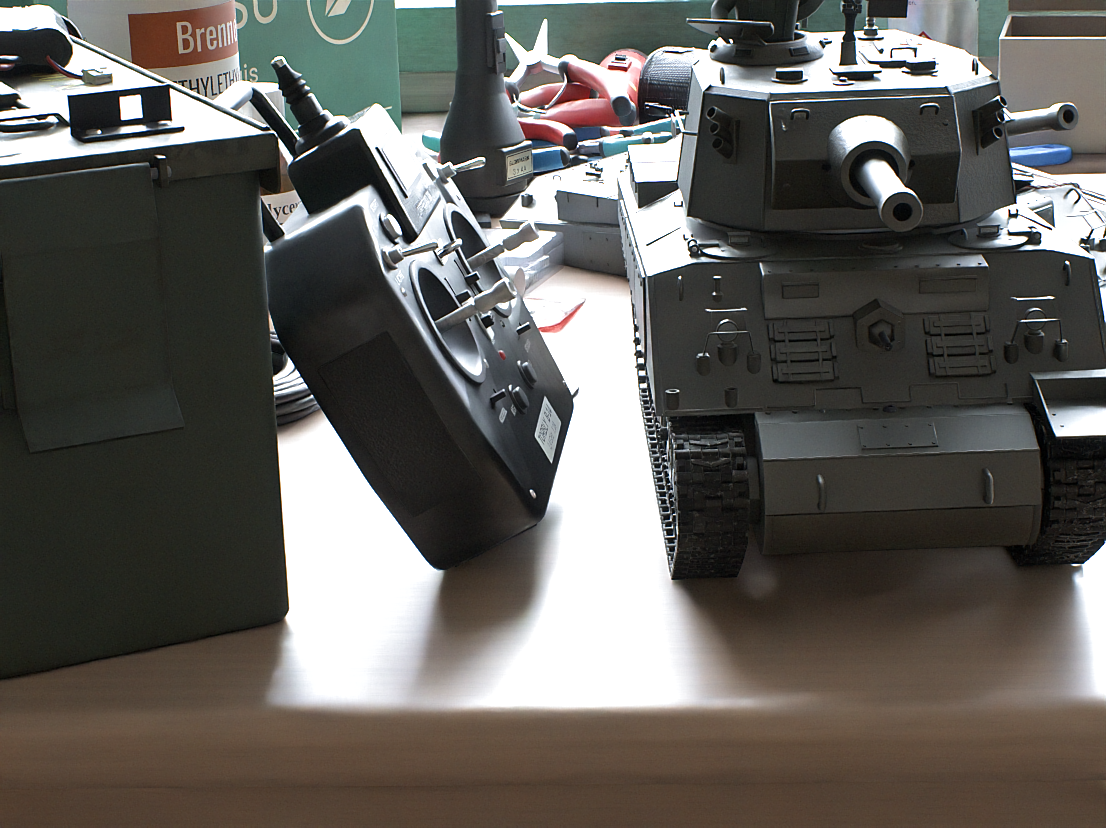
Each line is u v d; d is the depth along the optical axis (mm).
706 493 911
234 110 1016
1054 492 911
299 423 1195
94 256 866
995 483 904
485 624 944
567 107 1701
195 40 1274
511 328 1081
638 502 1069
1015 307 954
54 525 900
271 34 1642
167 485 915
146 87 906
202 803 981
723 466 914
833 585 969
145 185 871
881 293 952
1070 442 917
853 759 863
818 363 941
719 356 945
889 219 879
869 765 863
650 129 1687
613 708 871
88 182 862
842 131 958
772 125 967
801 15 1075
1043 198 1374
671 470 1058
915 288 952
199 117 926
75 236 862
